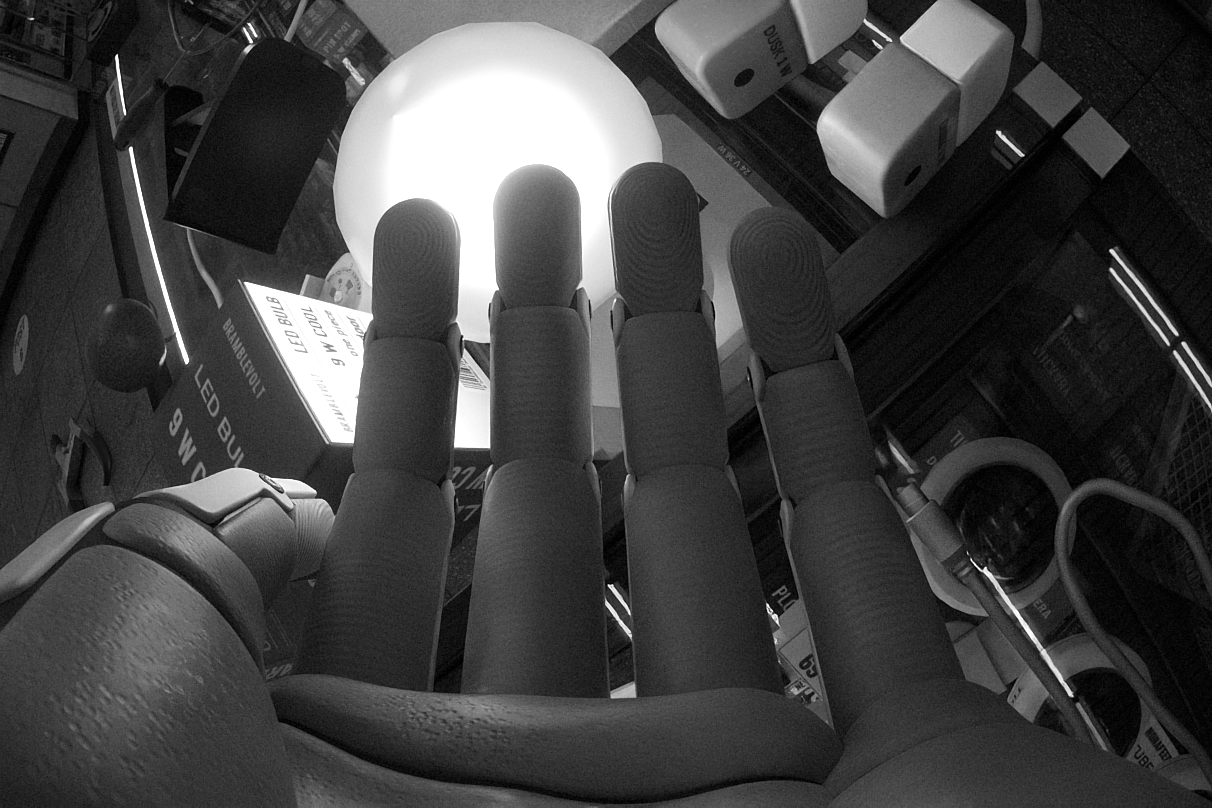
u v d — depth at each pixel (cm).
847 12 22.6
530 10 28.6
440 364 10.3
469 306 16.8
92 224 237.3
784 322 8.5
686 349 9.9
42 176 254.1
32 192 255.3
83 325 230.1
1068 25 98.6
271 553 6.9
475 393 27.4
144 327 36.5
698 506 8.9
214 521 6.0
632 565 8.8
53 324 249.0
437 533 9.3
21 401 266.7
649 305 10.1
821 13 22.0
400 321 10.1
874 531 7.5
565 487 9.8
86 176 249.9
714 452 9.8
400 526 8.8
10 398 277.8
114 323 34.9
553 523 9.1
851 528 7.6
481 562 8.9
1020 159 21.7
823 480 8.3
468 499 26.6
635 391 10.0
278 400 18.1
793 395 8.6
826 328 8.6
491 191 14.9
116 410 209.2
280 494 8.6
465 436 23.8
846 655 6.5
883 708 5.3
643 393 9.9
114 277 219.3
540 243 10.3
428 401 10.1
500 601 8.1
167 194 28.7
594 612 8.3
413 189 15.0
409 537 8.7
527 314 10.6
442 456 10.2
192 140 32.6
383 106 15.2
